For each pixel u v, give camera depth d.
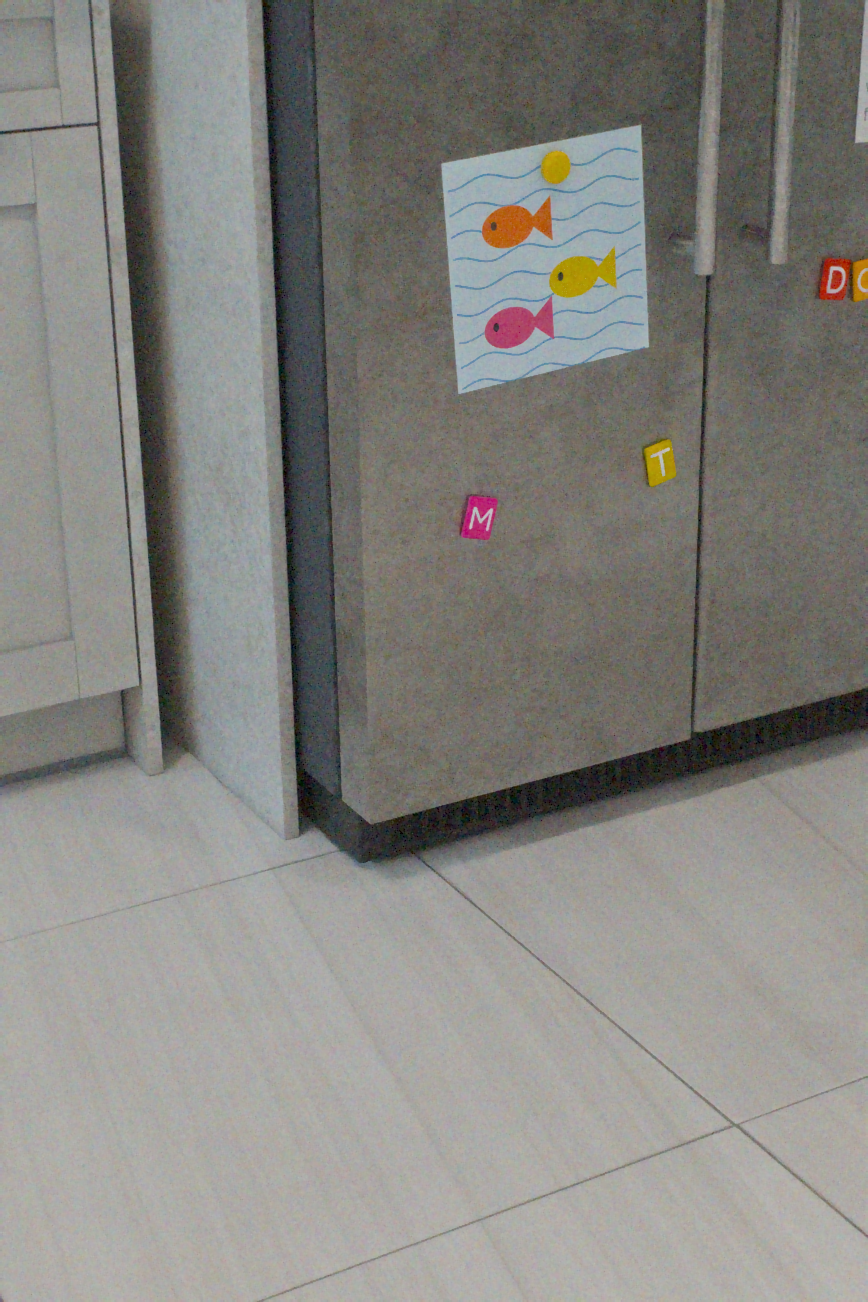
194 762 2.431
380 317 1.919
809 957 2.014
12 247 2.125
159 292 2.246
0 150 2.079
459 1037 1.897
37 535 2.241
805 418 2.206
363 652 2.036
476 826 2.230
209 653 2.331
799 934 2.054
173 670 2.445
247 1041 1.896
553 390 2.039
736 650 2.266
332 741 2.146
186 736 2.451
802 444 2.216
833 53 2.070
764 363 2.155
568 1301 1.568
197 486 2.262
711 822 2.273
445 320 1.954
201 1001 1.958
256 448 2.102
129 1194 1.695
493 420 2.016
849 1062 1.851
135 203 2.255
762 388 2.164
